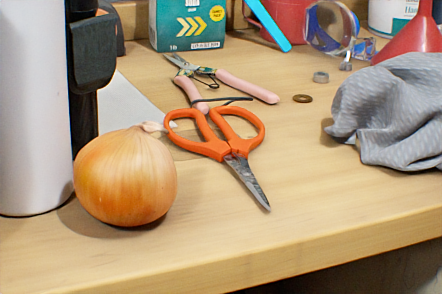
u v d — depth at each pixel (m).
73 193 0.554
